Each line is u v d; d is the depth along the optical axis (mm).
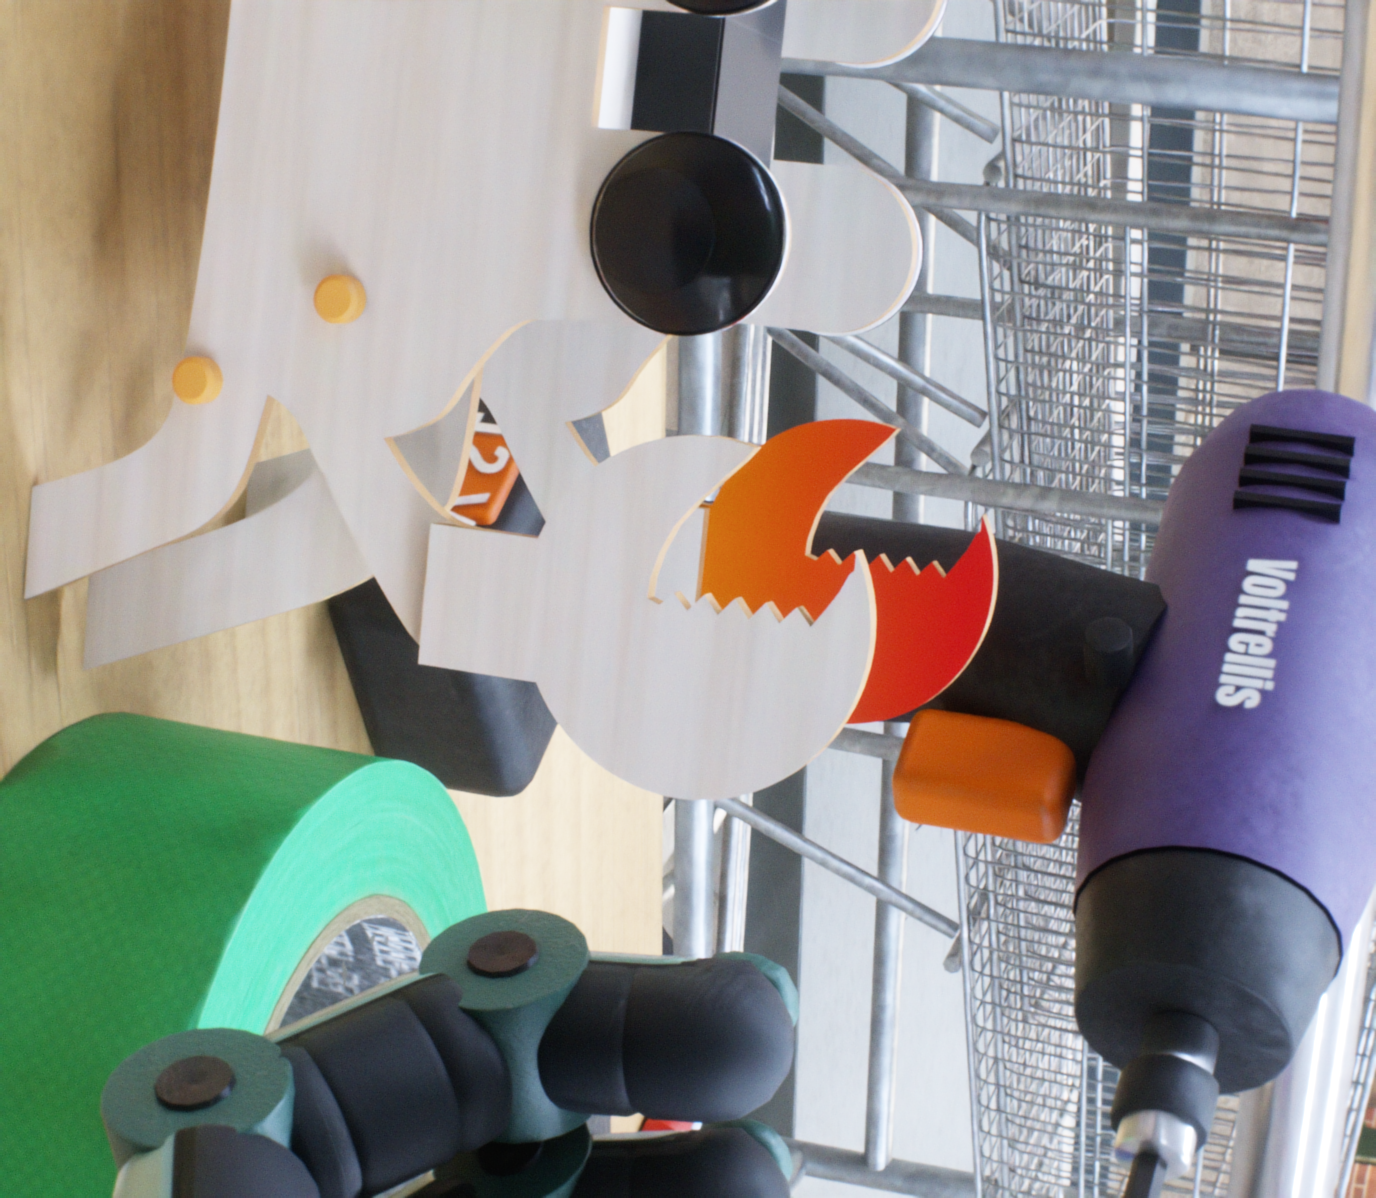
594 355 464
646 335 461
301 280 400
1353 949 758
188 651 474
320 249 398
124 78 426
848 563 457
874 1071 3208
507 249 389
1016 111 3181
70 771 421
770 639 379
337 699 535
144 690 460
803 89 3248
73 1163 382
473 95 389
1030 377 2324
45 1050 387
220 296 404
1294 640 480
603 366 464
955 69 2041
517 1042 193
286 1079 186
